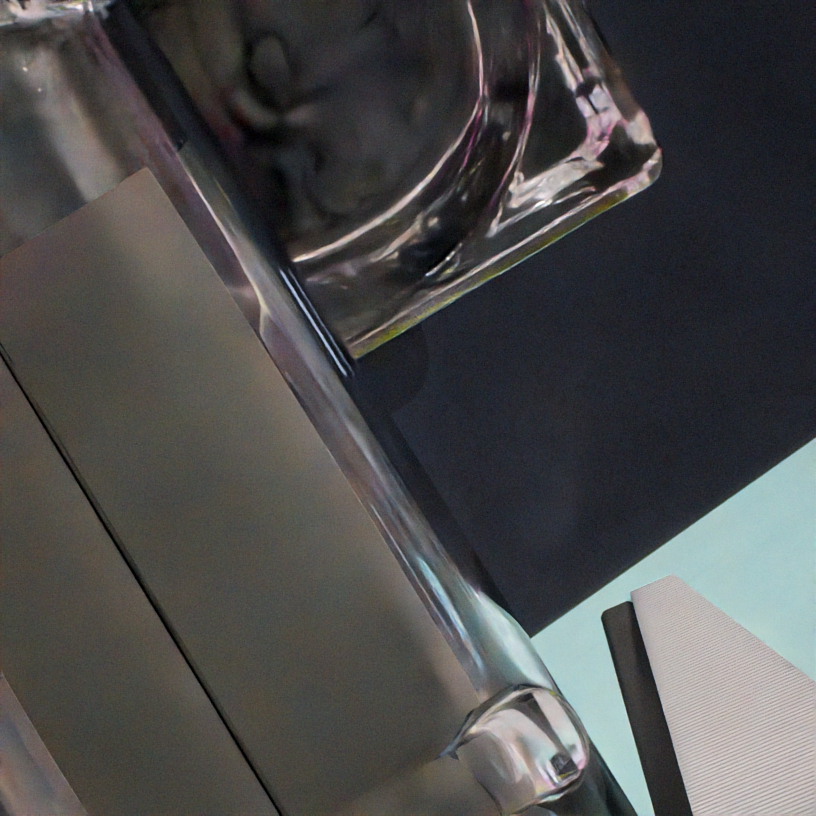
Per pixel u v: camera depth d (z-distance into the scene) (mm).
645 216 227
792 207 228
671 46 222
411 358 231
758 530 247
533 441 234
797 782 84
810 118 225
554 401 233
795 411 235
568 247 228
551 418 234
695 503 237
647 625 110
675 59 222
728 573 249
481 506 237
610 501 237
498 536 238
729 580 249
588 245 228
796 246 229
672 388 233
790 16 222
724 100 224
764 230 228
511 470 235
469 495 236
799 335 232
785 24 222
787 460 245
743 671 98
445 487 236
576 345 231
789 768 86
